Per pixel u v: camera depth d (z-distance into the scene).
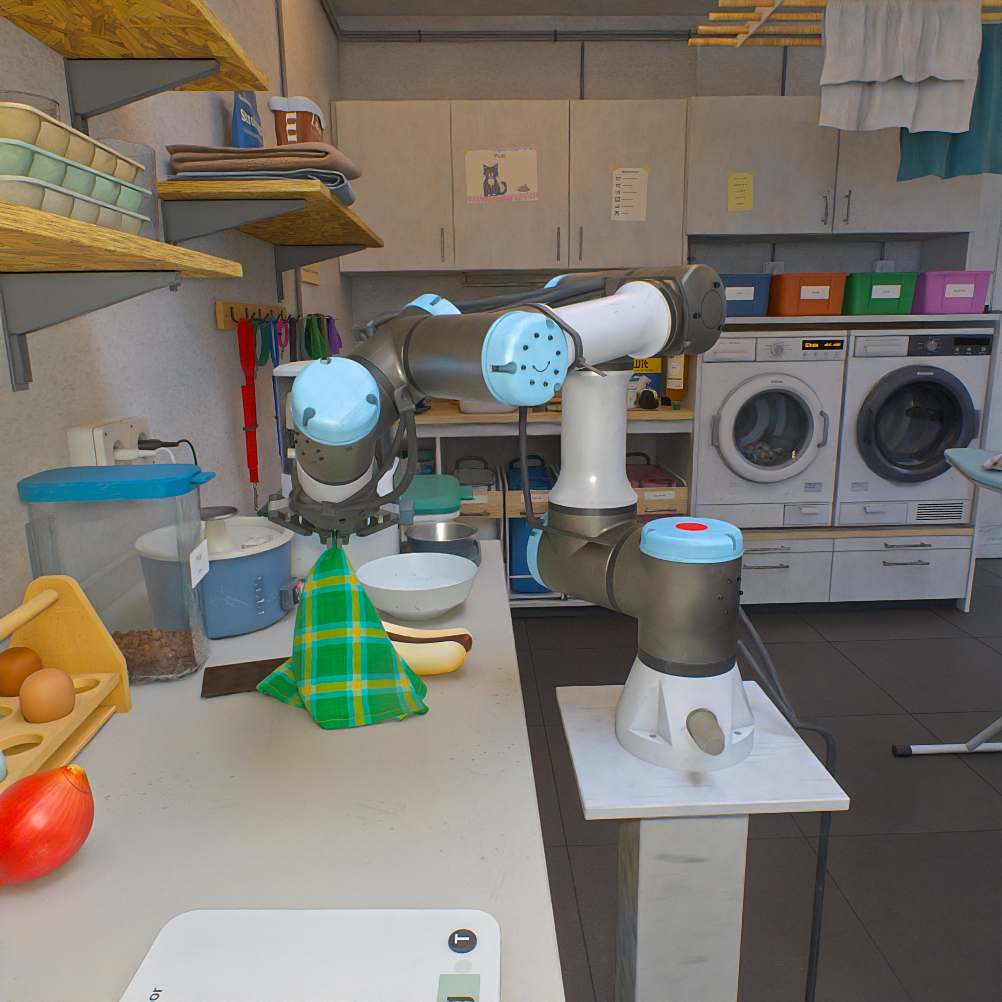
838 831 2.002
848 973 1.567
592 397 0.739
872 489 3.358
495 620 1.070
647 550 0.693
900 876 1.837
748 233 3.330
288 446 1.207
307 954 0.482
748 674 2.896
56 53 1.068
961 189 3.323
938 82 2.426
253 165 1.424
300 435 0.574
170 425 1.443
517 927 0.525
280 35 2.332
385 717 0.797
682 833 0.719
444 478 1.718
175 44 1.042
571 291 0.671
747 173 3.275
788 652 3.083
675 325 0.639
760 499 3.357
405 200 3.286
